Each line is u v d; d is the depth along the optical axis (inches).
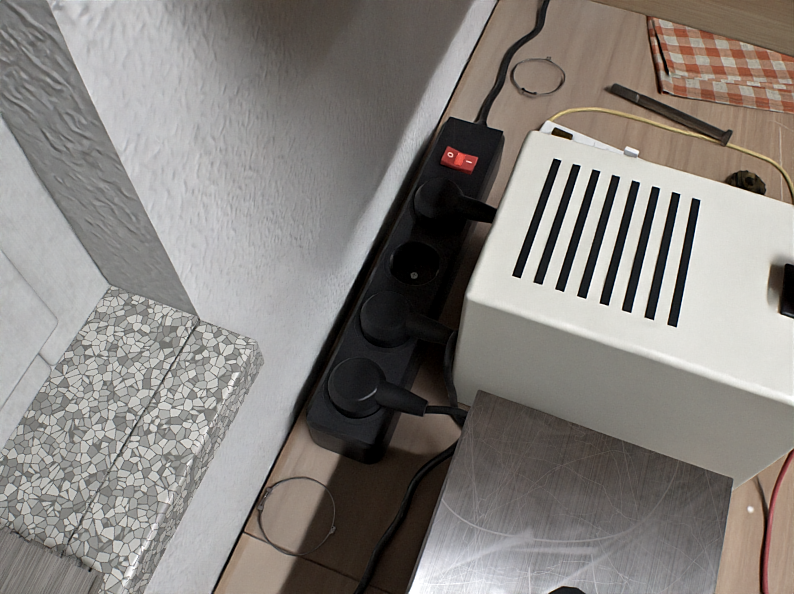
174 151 9.37
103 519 9.83
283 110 12.29
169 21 8.33
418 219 20.74
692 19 5.82
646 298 14.13
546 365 15.33
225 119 10.42
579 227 15.05
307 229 15.42
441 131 22.53
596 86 25.84
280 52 11.46
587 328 13.77
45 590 8.99
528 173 15.88
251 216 12.39
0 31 7.02
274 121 12.08
